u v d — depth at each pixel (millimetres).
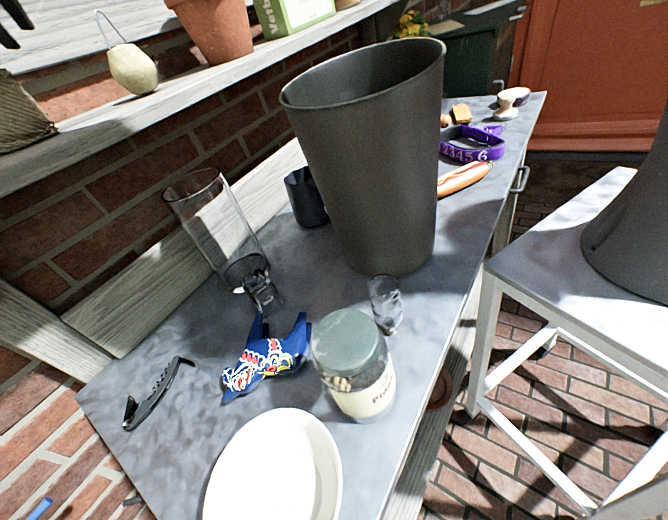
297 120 321
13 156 306
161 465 371
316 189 588
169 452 380
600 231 503
